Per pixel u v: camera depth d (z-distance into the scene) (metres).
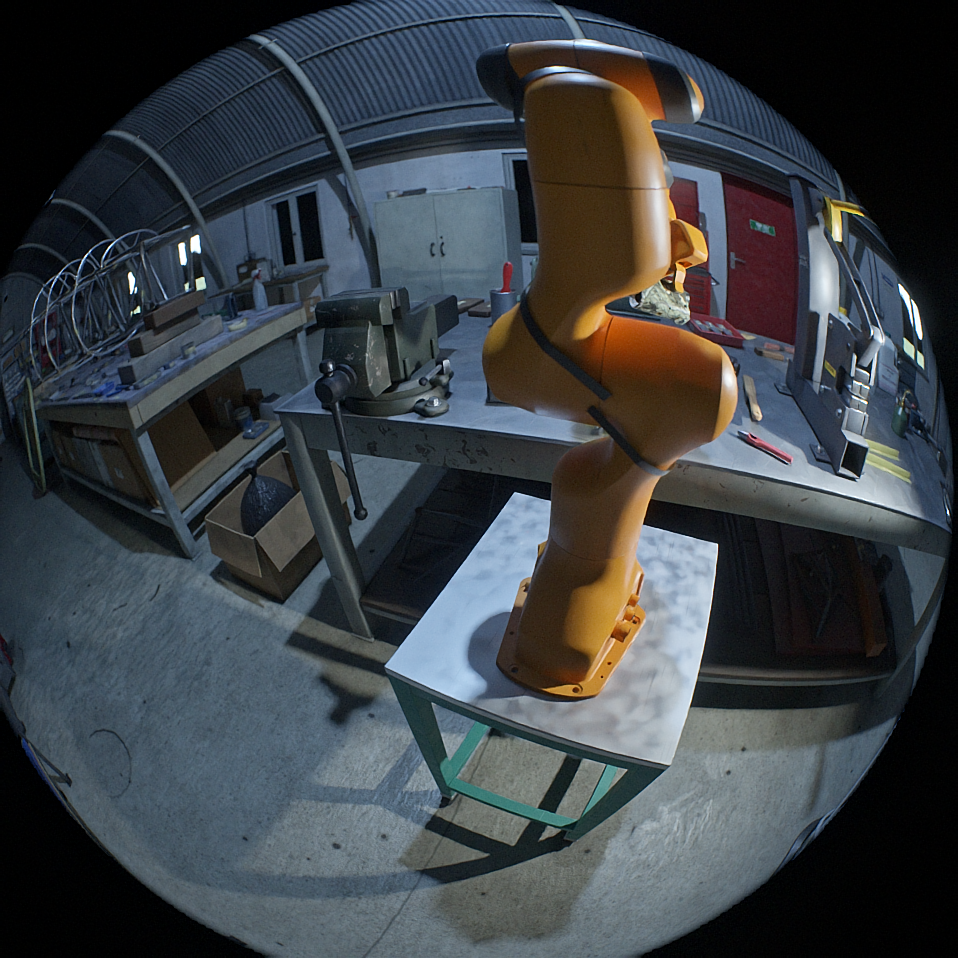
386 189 3.775
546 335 0.348
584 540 0.462
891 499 0.516
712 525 1.448
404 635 1.482
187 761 1.022
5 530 2.234
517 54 0.200
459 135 3.142
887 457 0.634
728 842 0.647
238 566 1.546
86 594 1.647
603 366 0.353
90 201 3.201
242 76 1.892
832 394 0.619
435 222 3.282
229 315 2.210
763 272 2.971
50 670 1.185
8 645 1.192
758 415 0.728
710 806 0.792
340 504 1.198
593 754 0.434
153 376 1.469
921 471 0.559
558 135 0.210
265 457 2.562
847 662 0.814
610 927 0.517
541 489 1.649
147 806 0.809
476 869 0.788
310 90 2.281
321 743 1.143
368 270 4.454
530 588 0.531
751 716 1.000
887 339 0.872
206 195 3.788
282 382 3.605
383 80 2.307
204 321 1.851
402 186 3.708
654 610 0.568
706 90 1.378
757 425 0.774
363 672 1.364
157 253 5.189
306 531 1.635
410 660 0.549
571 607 0.483
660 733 0.416
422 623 0.598
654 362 0.333
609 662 0.507
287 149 3.126
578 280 0.295
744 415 0.811
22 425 3.533
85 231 4.034
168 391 1.541
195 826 0.809
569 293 0.309
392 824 0.921
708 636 1.079
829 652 0.866
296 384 3.509
